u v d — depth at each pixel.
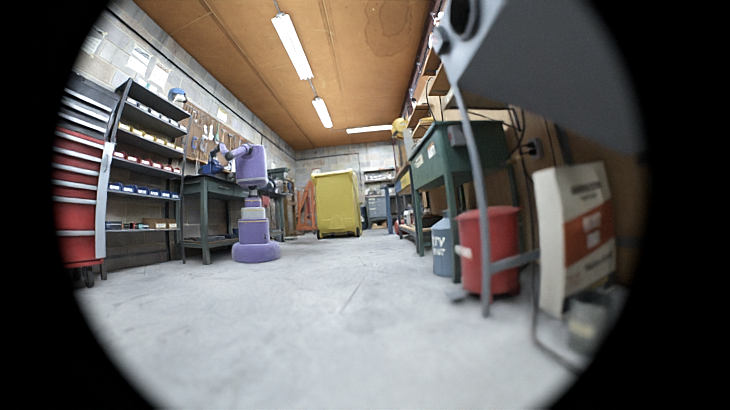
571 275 0.352
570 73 0.254
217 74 2.365
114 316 0.390
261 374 0.347
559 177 0.413
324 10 1.712
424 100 2.589
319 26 1.935
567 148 0.573
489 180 1.307
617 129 0.206
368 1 1.627
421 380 0.314
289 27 1.838
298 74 2.684
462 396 0.236
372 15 1.824
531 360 0.254
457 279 0.883
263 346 0.479
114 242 0.933
